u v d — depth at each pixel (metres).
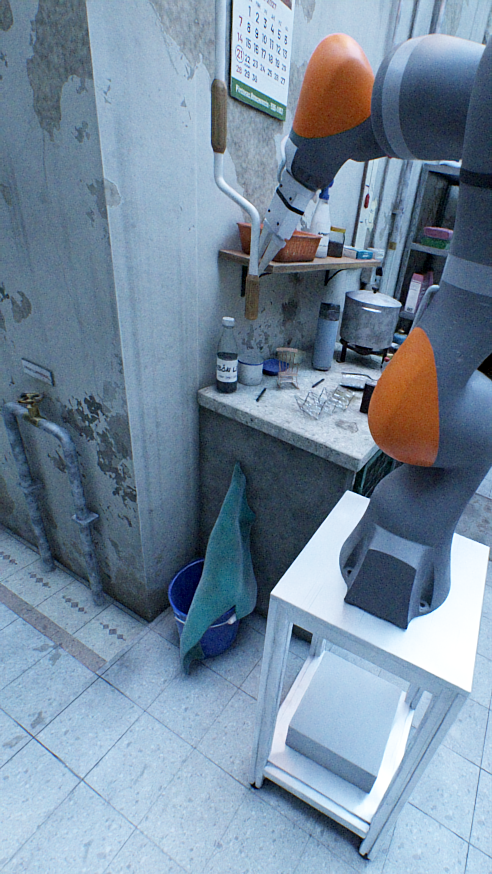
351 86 0.637
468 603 0.809
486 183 0.453
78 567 1.568
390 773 1.095
